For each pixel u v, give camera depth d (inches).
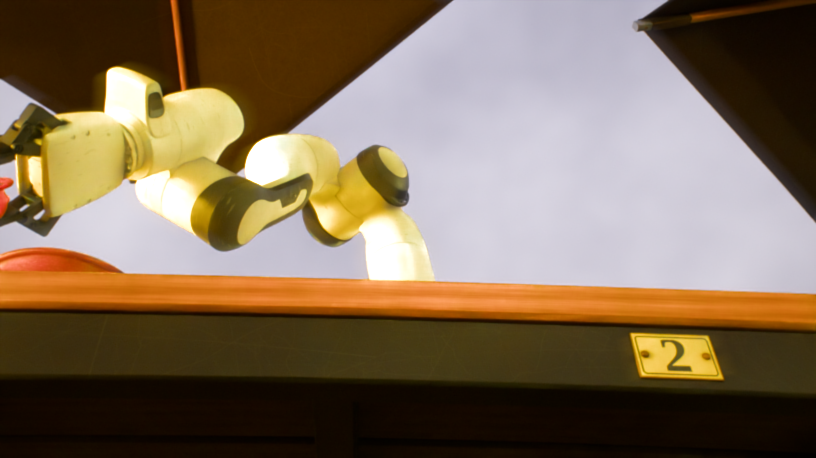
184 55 73.58
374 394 18.85
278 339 19.23
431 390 18.73
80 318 19.45
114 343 18.96
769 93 73.88
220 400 22.63
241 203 38.16
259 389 18.67
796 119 76.17
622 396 18.89
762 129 75.58
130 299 19.75
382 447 24.59
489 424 23.62
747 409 19.25
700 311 20.33
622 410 23.03
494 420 23.46
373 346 19.21
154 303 19.69
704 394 18.80
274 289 20.18
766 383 19.01
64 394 18.73
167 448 24.52
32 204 32.32
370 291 20.27
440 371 18.77
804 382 19.10
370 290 20.30
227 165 78.75
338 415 21.00
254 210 38.76
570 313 20.06
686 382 18.90
